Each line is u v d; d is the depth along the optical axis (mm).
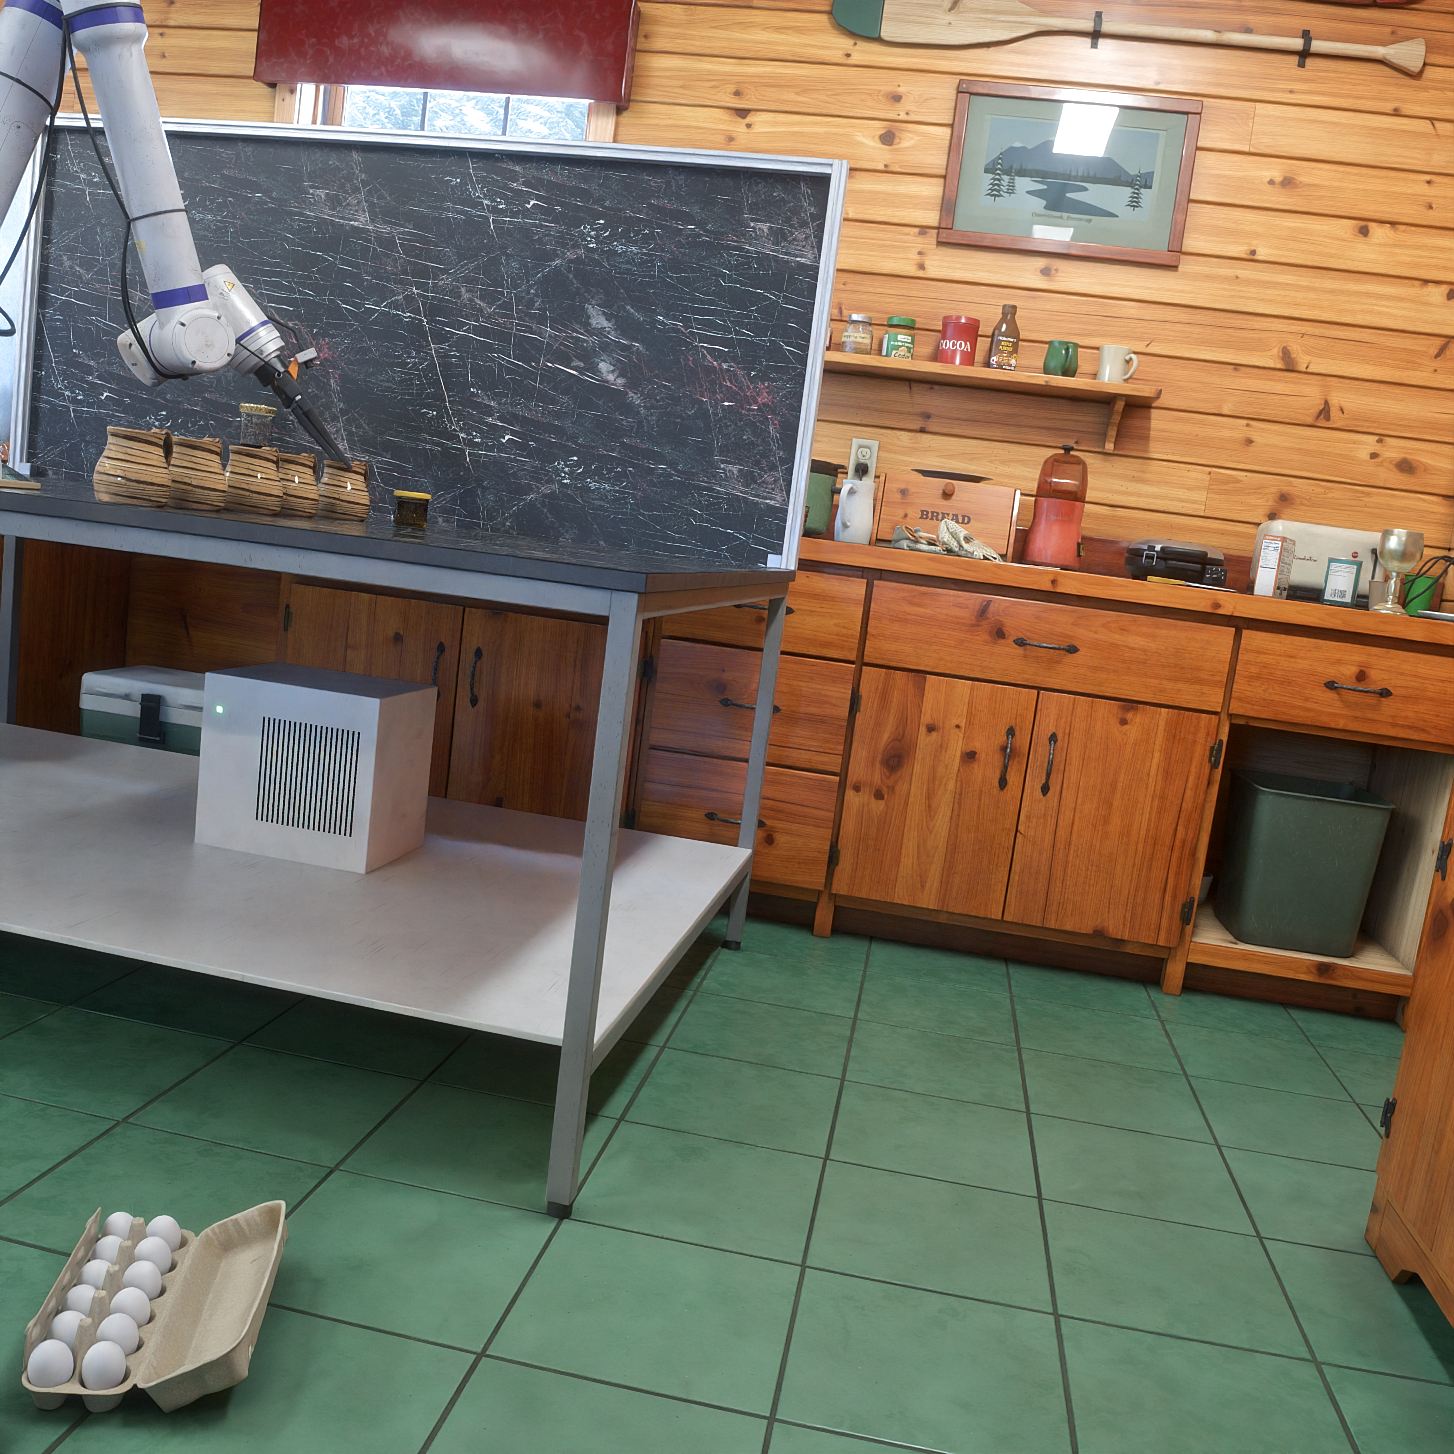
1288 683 2850
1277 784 3230
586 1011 1669
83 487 2484
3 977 2246
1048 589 2895
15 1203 1570
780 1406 1387
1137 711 2910
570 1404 1348
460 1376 1369
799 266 2766
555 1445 1283
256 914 2043
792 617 3008
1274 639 2843
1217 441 3394
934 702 2980
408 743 2434
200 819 2380
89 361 3097
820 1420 1371
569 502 2919
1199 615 2883
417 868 2414
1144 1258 1789
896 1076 2328
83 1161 1689
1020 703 2949
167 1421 1239
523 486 2934
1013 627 2931
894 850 3036
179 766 2986
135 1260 1412
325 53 3556
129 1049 2037
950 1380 1466
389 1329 1432
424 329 2933
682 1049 2332
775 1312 1561
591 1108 2050
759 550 2853
